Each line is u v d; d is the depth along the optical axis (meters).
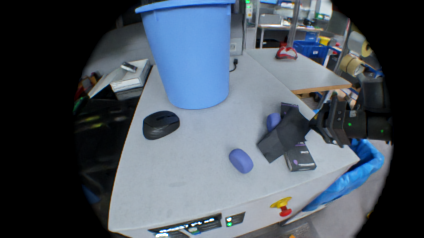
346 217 1.092
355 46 0.628
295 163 0.341
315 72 0.820
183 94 0.472
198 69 0.415
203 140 0.414
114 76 0.648
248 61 0.891
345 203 1.185
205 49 0.384
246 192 0.307
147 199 0.290
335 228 1.039
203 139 0.417
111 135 0.425
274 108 0.529
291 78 0.743
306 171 0.342
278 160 0.366
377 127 0.202
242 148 0.394
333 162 0.359
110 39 0.676
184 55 0.378
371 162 0.635
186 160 0.365
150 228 0.276
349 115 0.245
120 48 0.734
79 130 0.458
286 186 0.316
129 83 0.630
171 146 0.397
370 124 0.212
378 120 0.201
